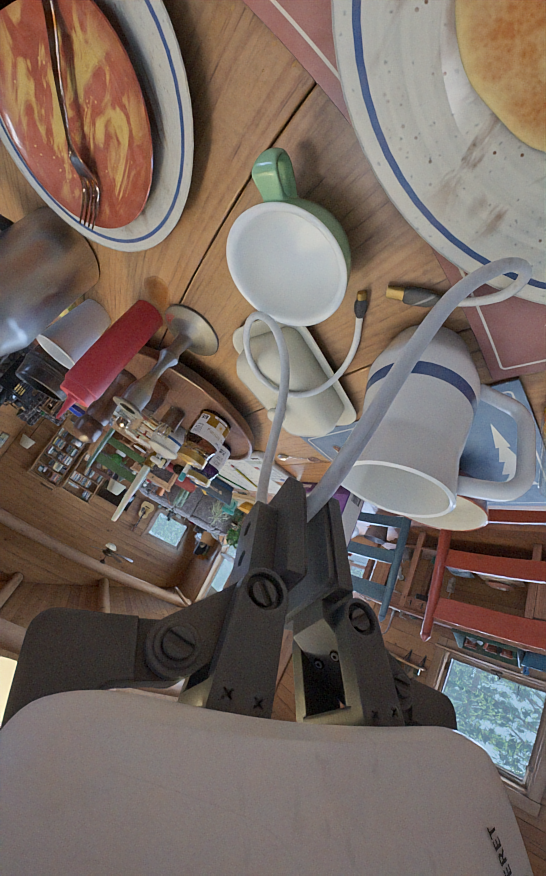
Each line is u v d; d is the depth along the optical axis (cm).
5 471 555.8
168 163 16.4
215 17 8.4
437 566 75.2
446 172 11.3
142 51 9.8
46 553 595.2
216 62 10.6
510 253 12.9
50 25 7.6
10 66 10.0
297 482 9.5
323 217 14.0
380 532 300.8
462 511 39.9
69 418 638.8
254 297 21.1
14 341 26.3
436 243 14.4
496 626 56.8
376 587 104.8
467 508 39.1
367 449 17.8
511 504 38.2
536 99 6.6
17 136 15.2
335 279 20.2
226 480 114.5
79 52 9.7
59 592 561.4
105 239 25.1
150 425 93.7
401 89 8.7
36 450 605.8
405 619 293.2
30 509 584.4
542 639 46.9
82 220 23.7
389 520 115.4
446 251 14.5
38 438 610.5
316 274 21.7
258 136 14.3
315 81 10.6
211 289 29.4
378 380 21.0
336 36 7.3
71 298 31.2
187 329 35.5
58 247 25.7
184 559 818.0
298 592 8.1
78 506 658.0
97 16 7.5
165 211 20.2
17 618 400.0
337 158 14.1
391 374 8.8
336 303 18.2
